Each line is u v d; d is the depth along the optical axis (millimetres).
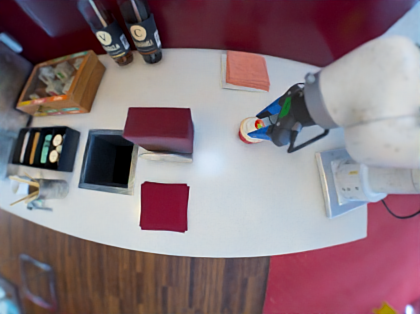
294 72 390
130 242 284
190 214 300
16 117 290
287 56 389
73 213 293
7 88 244
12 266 907
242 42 366
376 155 76
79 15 249
